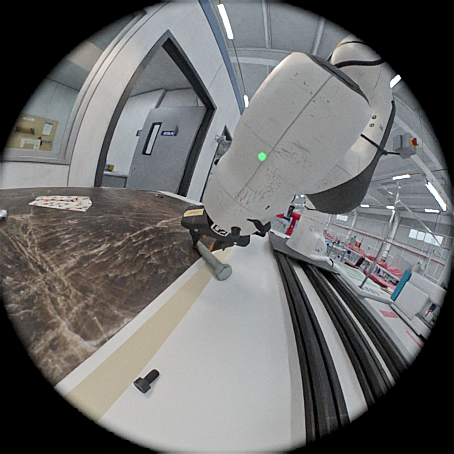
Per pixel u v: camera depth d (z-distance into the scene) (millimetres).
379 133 82
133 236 271
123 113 2020
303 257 433
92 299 100
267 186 97
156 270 202
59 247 127
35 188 219
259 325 159
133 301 130
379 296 576
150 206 554
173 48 450
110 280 139
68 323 60
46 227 137
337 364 90
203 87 967
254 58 2611
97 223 251
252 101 69
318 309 216
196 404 51
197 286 205
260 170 88
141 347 85
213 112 1373
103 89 325
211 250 298
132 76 399
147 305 134
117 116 496
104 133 490
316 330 128
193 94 1662
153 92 1748
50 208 191
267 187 97
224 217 137
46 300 58
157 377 63
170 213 554
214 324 144
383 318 343
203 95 1094
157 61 964
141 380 51
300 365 96
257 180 96
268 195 104
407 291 364
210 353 105
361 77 59
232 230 141
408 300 326
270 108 59
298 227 509
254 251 449
